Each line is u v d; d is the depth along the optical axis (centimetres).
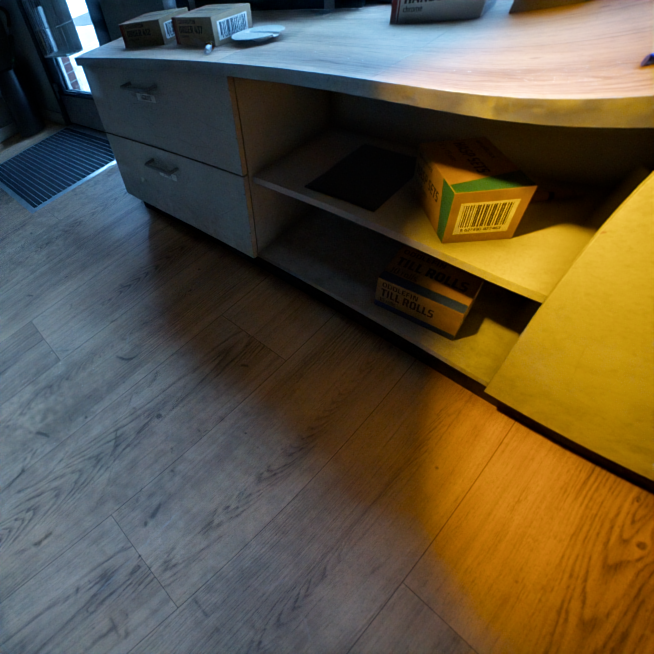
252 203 103.2
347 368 94.2
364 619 60.4
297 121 98.3
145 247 147.7
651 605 55.0
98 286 139.5
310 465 81.3
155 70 96.2
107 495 88.5
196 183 115.5
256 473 83.4
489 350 76.1
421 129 86.7
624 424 54.4
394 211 76.6
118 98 119.4
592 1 53.1
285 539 72.8
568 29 49.4
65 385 113.6
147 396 104.2
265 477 82.3
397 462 76.2
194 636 65.2
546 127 67.6
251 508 78.7
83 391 110.5
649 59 38.1
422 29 64.9
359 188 83.9
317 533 71.8
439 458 74.1
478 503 66.8
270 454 85.5
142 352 114.6
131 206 170.2
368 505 72.5
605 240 43.7
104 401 106.5
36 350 126.2
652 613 54.5
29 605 75.2
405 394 85.4
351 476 77.2
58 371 117.8
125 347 117.5
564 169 69.1
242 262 129.1
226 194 106.9
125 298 131.7
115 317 127.0
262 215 108.0
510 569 59.6
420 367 88.6
